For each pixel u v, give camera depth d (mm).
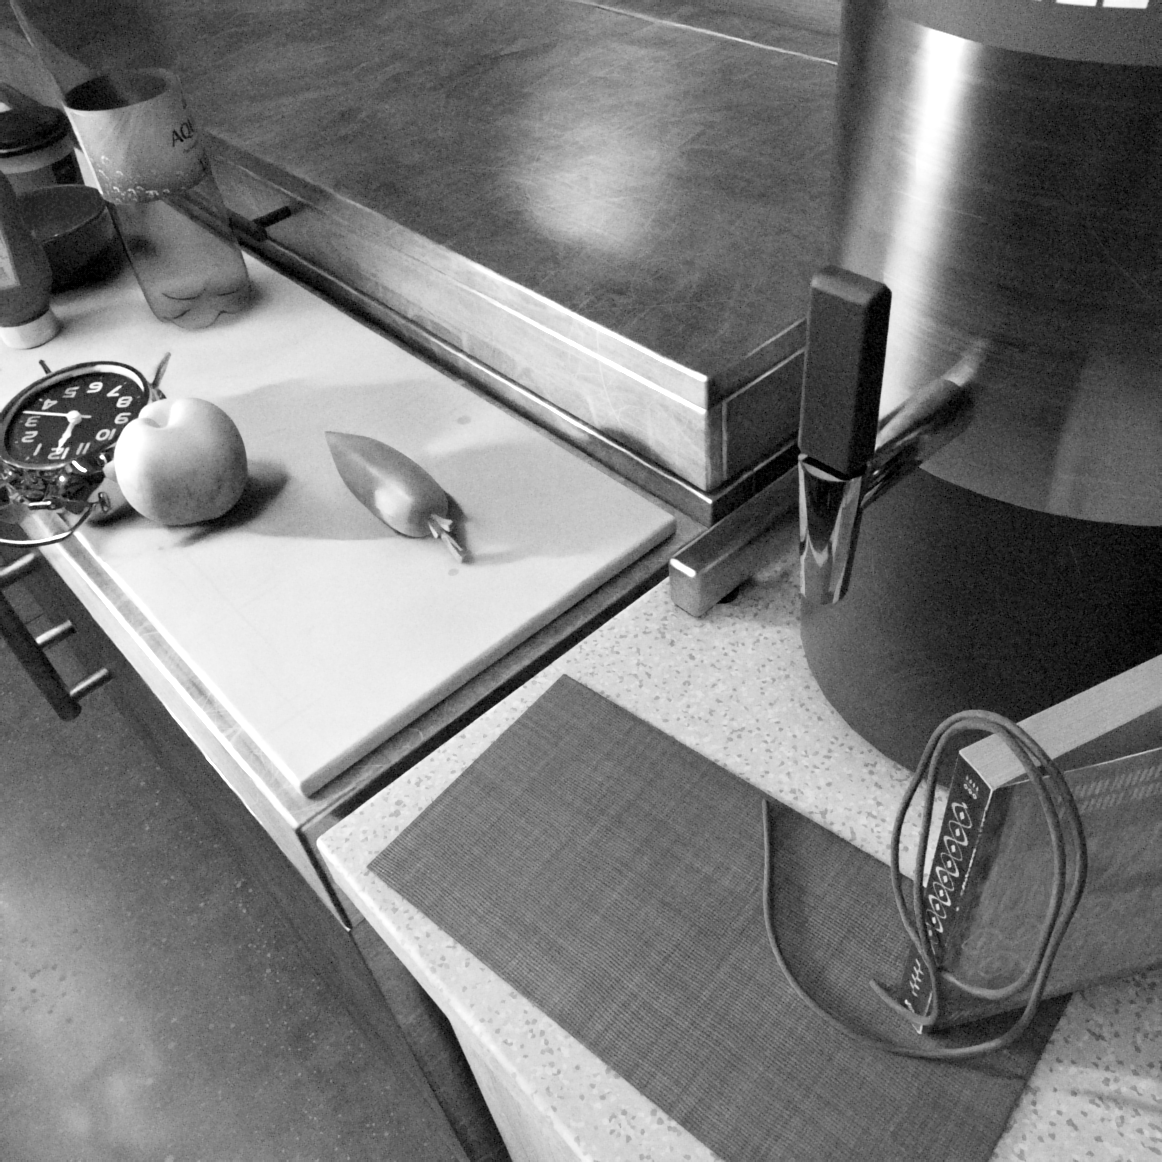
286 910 941
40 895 1544
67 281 908
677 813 485
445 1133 921
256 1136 1274
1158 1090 386
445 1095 781
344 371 791
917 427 333
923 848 353
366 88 954
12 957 1477
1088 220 287
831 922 441
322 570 634
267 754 545
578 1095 403
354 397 765
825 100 833
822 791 488
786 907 448
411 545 642
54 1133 1302
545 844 481
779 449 663
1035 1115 383
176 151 766
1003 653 406
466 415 735
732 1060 406
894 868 376
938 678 434
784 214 704
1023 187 292
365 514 668
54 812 1648
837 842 467
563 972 437
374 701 556
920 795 482
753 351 595
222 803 821
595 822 486
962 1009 396
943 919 349
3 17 1227
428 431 726
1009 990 330
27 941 1492
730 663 548
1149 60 257
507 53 984
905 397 366
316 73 996
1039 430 336
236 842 967
